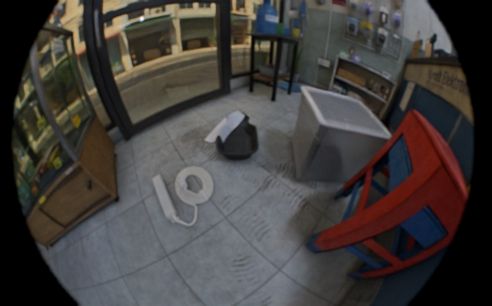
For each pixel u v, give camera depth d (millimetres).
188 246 378
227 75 1195
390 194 142
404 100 556
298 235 412
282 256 357
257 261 349
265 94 1340
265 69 1130
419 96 300
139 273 236
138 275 227
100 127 520
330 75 1384
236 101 1206
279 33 782
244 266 335
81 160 250
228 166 671
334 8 778
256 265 337
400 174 141
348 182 452
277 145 783
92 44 274
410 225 72
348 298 132
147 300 148
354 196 322
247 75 1484
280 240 405
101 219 351
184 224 434
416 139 112
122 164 641
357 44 876
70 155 196
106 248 252
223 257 359
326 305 152
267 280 289
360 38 800
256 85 1548
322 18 986
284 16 1223
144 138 830
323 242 282
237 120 893
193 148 762
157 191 500
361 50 881
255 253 373
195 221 455
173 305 171
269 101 1216
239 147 769
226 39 952
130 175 589
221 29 869
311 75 1599
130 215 423
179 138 828
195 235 415
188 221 456
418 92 310
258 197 548
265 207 513
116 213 408
